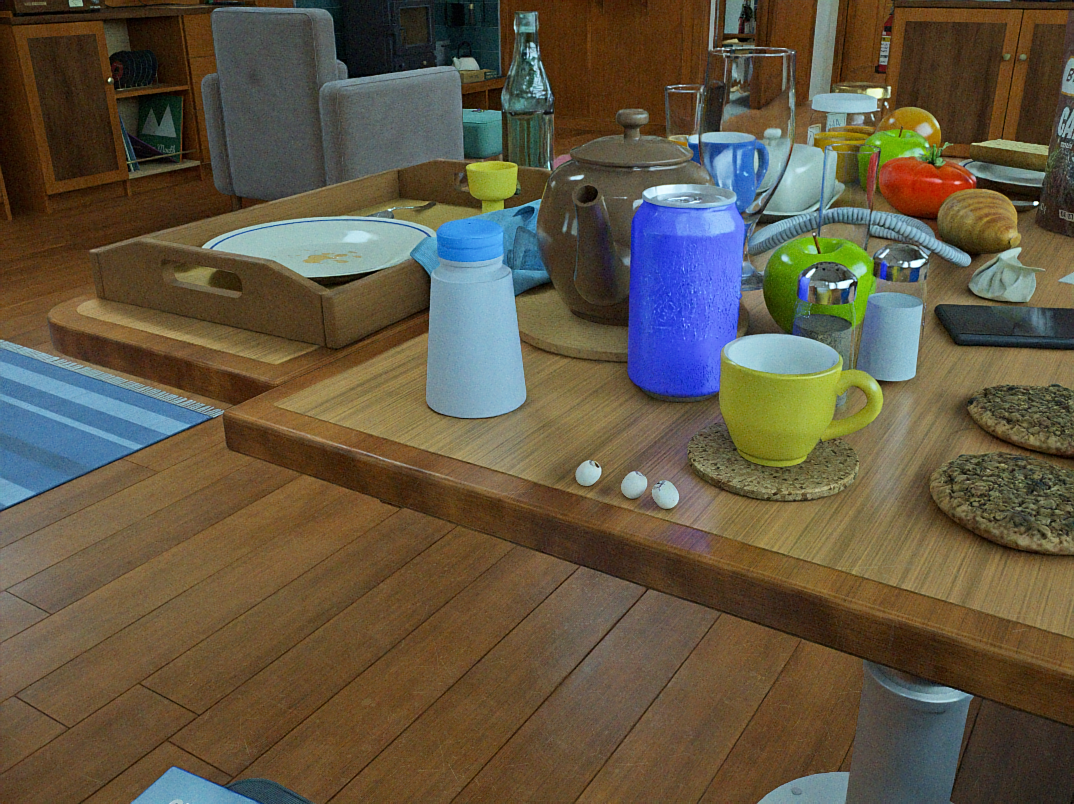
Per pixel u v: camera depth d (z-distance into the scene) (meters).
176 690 1.498
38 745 1.395
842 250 0.684
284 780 1.331
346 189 1.043
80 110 4.374
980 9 4.738
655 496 0.492
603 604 1.690
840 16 7.683
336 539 1.887
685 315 0.583
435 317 0.586
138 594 1.728
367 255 0.874
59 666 1.552
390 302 0.745
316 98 3.632
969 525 0.466
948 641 0.406
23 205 4.450
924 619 0.413
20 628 1.642
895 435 0.571
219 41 3.773
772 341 0.543
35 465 2.168
